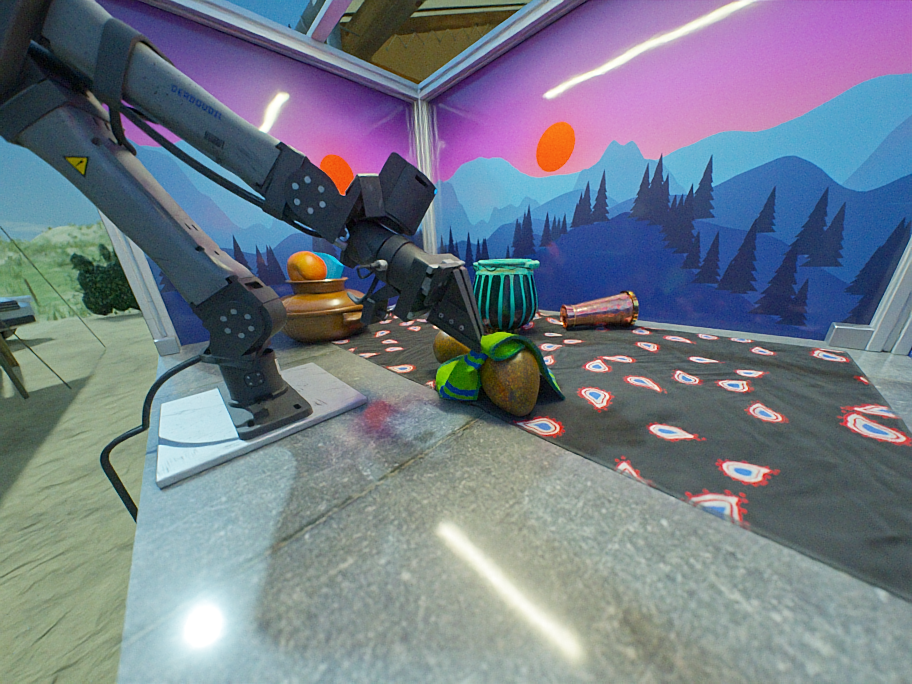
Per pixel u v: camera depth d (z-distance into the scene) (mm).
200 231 309
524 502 214
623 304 609
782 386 357
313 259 632
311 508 218
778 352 463
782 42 450
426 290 292
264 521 209
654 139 594
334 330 641
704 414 308
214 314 298
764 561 165
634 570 165
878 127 412
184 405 374
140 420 2061
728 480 221
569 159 719
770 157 491
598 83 634
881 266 442
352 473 252
